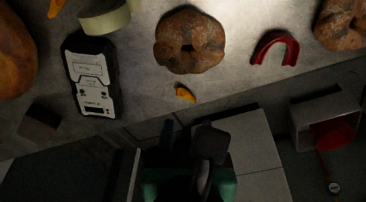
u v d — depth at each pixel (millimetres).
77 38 250
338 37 213
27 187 1167
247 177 1154
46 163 1348
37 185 1234
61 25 246
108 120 384
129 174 1872
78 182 1550
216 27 229
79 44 244
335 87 1404
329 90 1428
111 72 271
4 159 551
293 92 1459
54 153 1433
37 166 1278
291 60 267
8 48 219
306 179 1483
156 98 337
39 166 1292
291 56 263
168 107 352
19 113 381
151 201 162
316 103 1324
